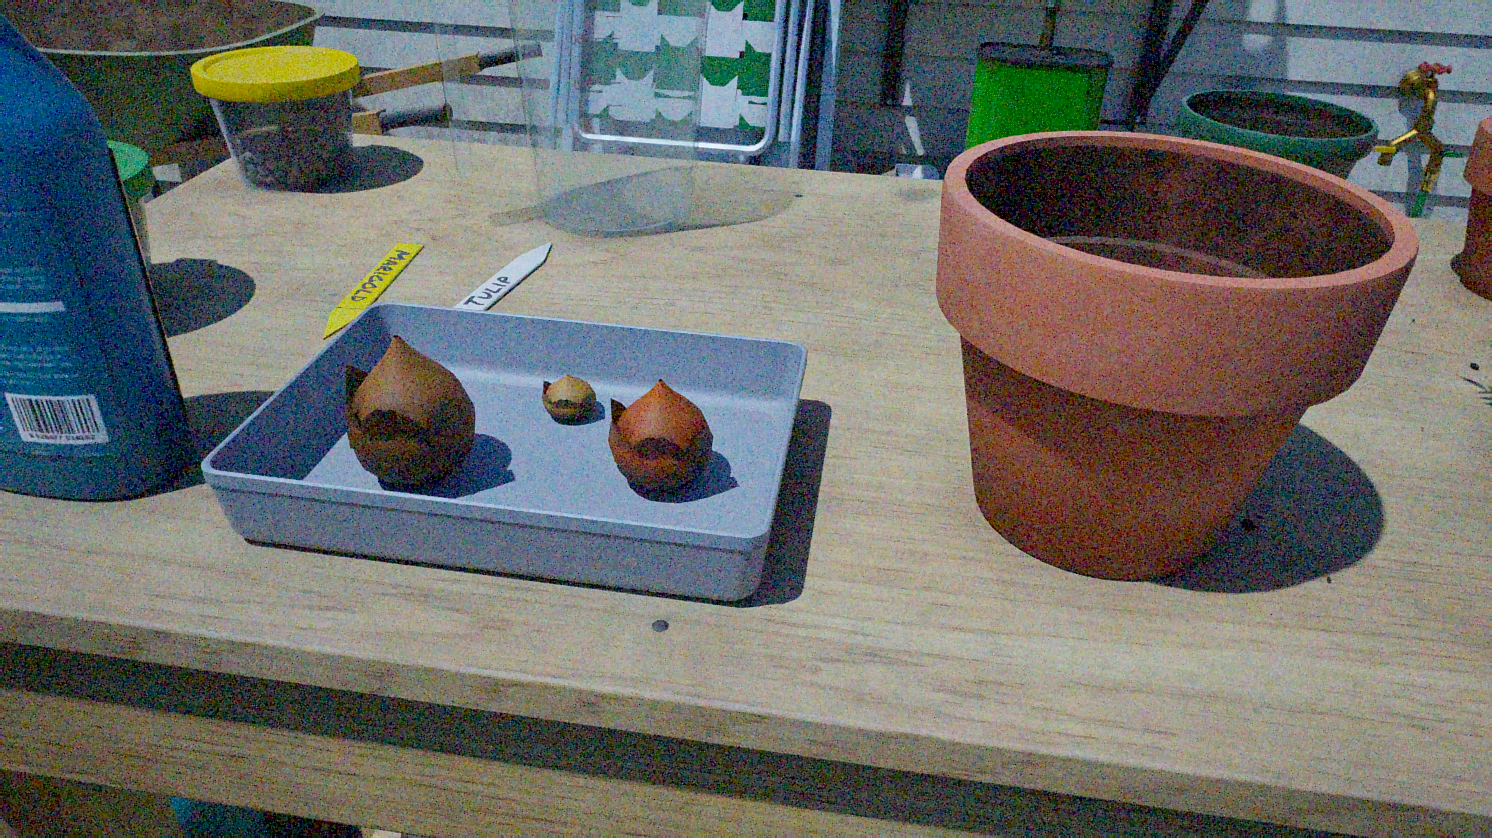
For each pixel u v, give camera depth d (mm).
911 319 559
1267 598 374
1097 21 2306
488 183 719
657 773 362
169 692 380
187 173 2836
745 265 613
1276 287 290
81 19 2515
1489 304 599
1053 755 313
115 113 2093
